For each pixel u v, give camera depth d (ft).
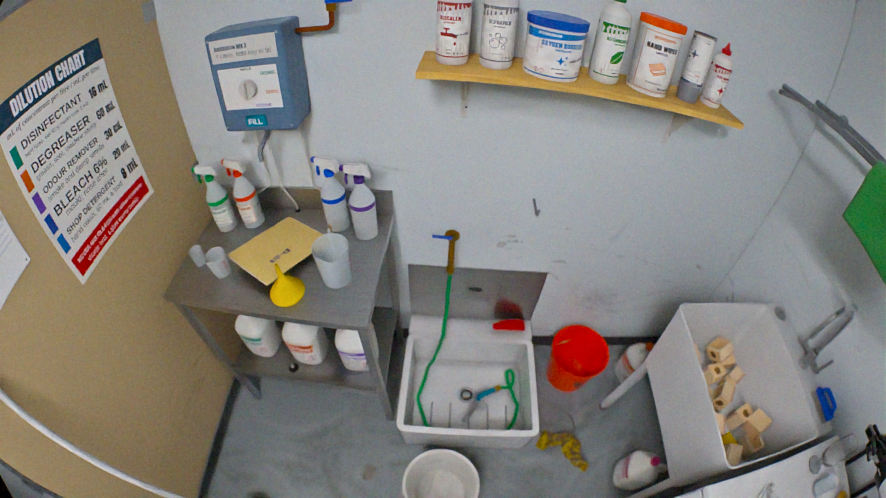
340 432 5.129
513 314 5.808
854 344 2.290
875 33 1.592
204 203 4.207
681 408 3.272
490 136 3.685
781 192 3.787
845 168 2.580
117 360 2.590
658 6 2.560
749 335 3.867
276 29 2.519
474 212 4.403
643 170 3.826
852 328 2.366
